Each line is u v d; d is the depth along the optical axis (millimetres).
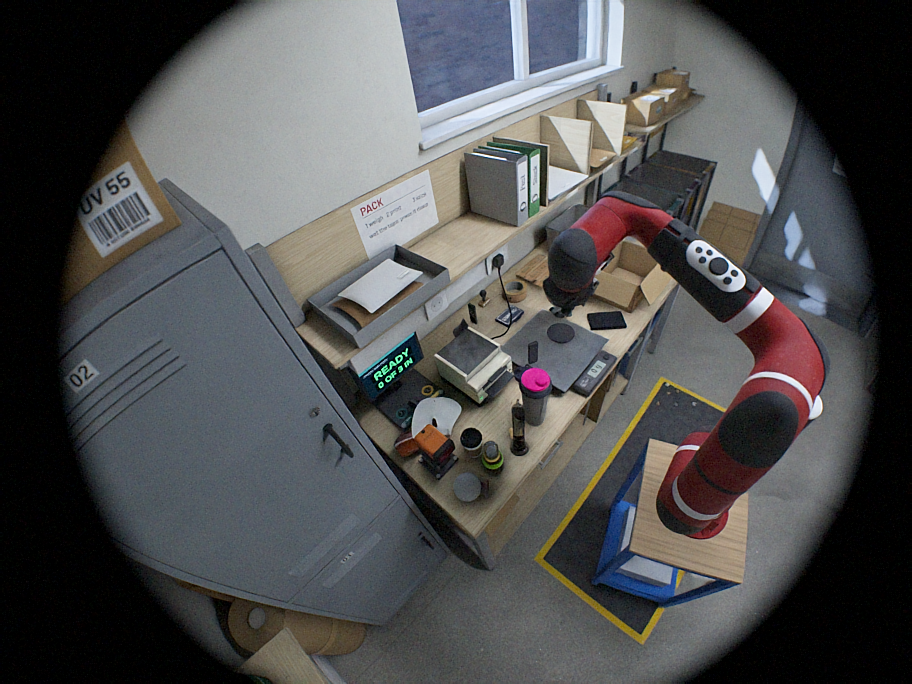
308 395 613
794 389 444
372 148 975
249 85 684
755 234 2451
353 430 744
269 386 546
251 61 661
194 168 685
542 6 5095
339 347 907
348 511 864
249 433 553
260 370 522
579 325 1382
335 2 712
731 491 541
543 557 1645
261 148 768
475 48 4651
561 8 5399
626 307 1452
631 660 1297
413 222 1162
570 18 5669
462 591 1586
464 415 1219
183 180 679
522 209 1221
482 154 1160
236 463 557
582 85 1549
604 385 1679
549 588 1552
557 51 5850
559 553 1648
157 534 488
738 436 485
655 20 1758
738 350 2324
